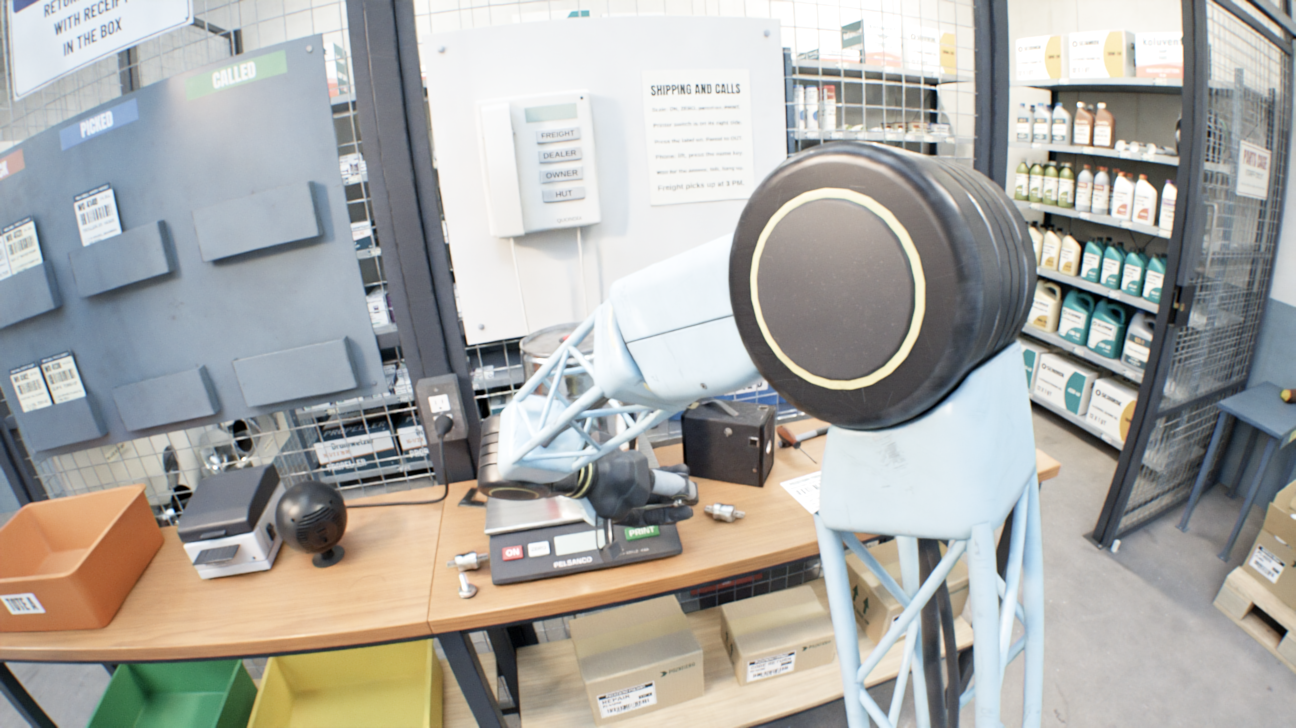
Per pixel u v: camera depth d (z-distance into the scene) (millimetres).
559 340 850
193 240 790
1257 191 1342
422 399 972
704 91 905
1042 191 2634
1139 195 1998
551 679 1174
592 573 813
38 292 695
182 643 655
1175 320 1427
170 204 753
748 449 962
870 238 185
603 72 857
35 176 631
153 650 641
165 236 763
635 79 874
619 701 1033
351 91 2183
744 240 230
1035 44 2313
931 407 212
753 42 888
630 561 815
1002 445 199
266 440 2181
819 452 1080
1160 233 1917
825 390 220
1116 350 2355
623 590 788
